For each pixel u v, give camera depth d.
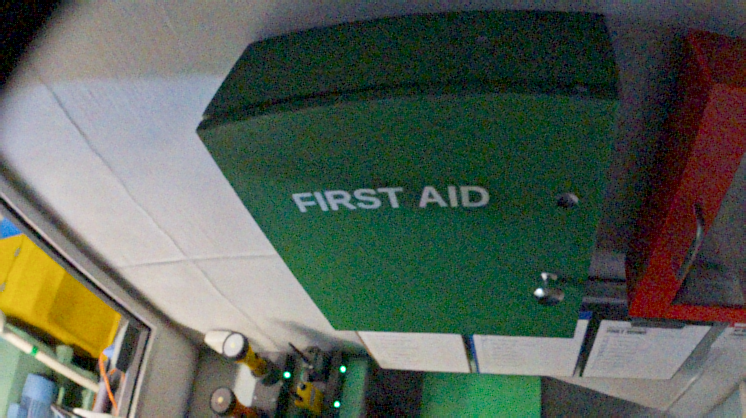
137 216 0.678
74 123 0.454
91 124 0.464
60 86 0.385
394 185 0.418
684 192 0.447
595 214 0.436
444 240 0.495
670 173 0.465
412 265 0.543
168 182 0.604
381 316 0.669
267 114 0.336
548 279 0.537
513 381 1.238
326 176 0.408
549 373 1.111
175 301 0.987
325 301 0.637
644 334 0.889
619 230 0.682
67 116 0.438
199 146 0.541
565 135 0.350
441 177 0.406
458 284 0.576
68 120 0.445
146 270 0.854
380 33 0.367
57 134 0.463
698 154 0.395
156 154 0.544
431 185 0.417
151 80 0.421
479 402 1.223
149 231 0.723
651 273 0.592
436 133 0.358
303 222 0.473
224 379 1.208
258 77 0.360
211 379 1.211
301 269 0.562
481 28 0.357
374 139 0.365
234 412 0.939
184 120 0.493
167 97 0.452
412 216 0.460
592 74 0.322
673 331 0.867
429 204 0.442
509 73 0.327
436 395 1.238
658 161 0.511
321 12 0.374
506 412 1.209
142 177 0.586
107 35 0.340
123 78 0.406
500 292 0.587
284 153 0.378
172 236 0.741
